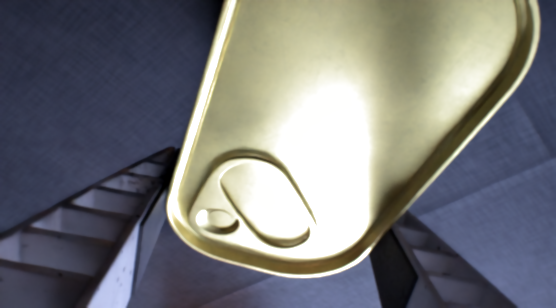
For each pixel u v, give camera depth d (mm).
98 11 174
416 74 91
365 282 288
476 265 267
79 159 231
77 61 191
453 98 94
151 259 288
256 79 94
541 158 208
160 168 128
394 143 103
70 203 97
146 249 105
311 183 114
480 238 250
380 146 104
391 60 89
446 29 84
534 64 176
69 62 191
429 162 107
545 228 241
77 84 199
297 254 136
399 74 91
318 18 84
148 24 177
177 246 277
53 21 179
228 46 90
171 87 196
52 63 192
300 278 291
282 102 98
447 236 251
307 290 300
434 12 82
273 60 91
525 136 200
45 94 204
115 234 96
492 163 212
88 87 199
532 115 193
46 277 73
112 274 80
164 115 207
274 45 89
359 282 289
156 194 110
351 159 108
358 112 98
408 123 99
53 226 93
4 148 229
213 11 171
